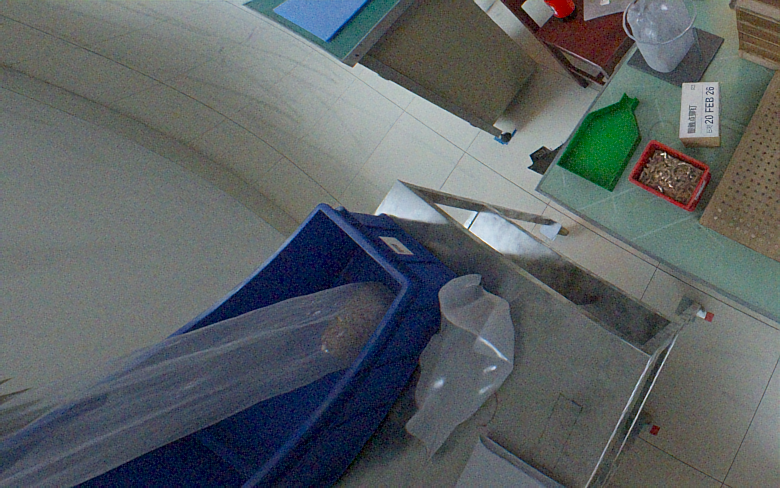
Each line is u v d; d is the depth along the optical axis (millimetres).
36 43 1728
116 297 803
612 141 639
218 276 919
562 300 551
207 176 1317
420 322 480
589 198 599
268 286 451
